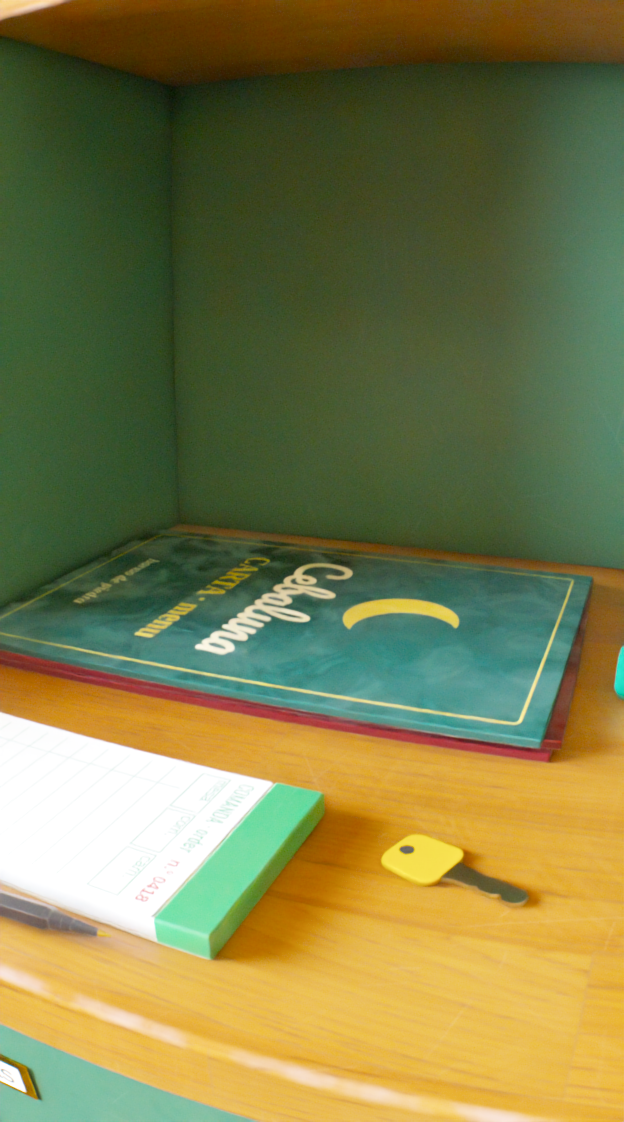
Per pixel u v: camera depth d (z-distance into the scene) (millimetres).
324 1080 195
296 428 623
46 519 519
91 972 229
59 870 260
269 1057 202
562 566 580
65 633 440
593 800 316
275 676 395
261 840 280
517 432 572
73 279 512
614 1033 204
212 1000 221
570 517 575
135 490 612
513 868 279
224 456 648
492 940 245
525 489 581
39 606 476
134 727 372
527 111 506
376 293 576
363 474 616
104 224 533
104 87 503
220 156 582
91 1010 216
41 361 495
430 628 448
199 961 236
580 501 570
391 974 232
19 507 493
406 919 256
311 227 577
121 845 275
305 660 412
